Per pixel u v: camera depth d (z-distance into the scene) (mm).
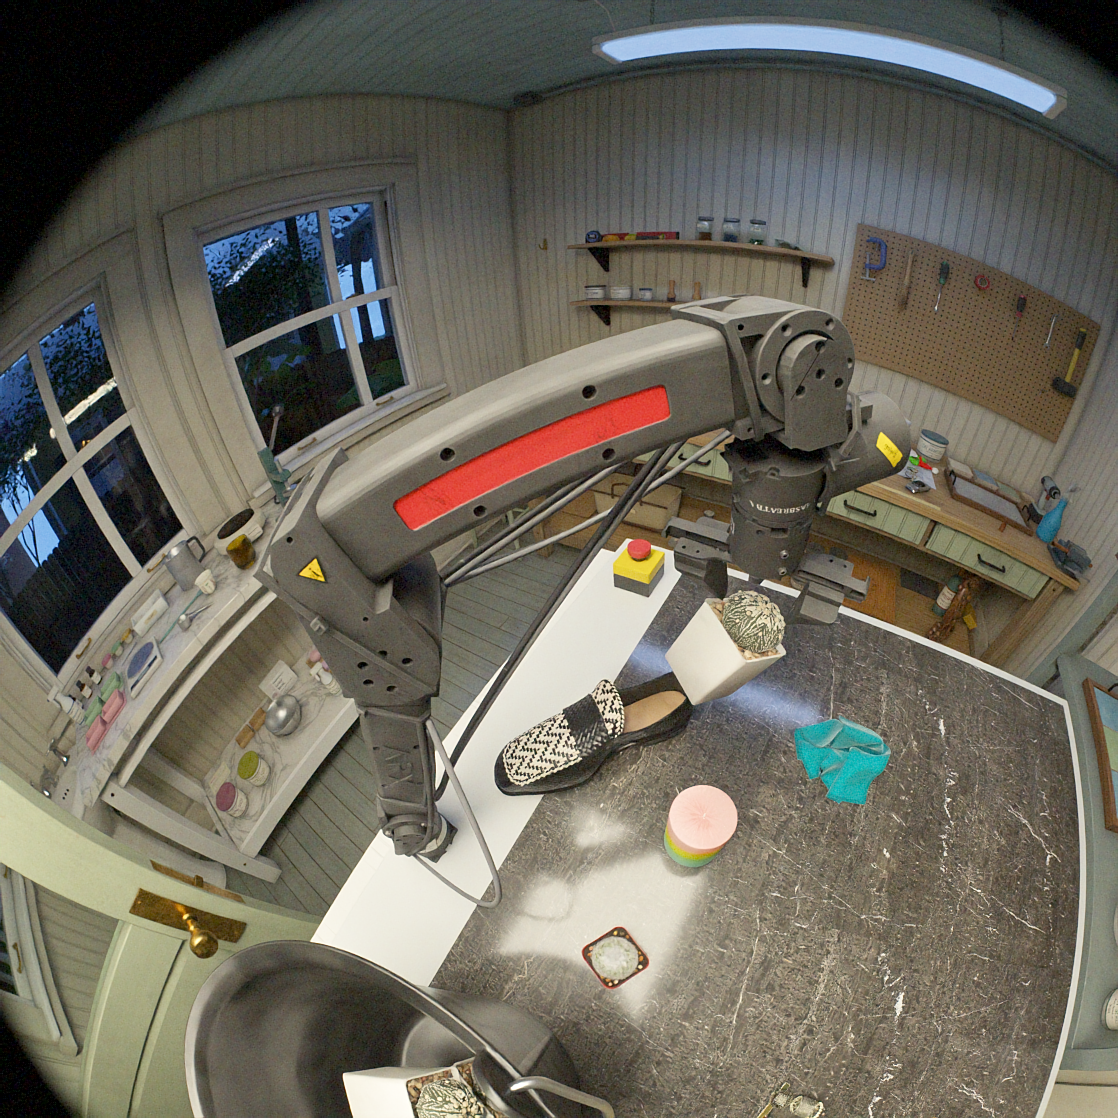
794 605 361
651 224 1242
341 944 337
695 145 864
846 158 711
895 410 203
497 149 947
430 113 550
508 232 1393
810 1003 330
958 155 472
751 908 406
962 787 487
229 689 1155
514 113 795
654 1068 289
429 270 1197
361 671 177
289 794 1099
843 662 632
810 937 380
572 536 2026
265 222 476
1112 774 461
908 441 210
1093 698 572
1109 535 834
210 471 825
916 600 1801
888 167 669
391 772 273
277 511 1021
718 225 1161
